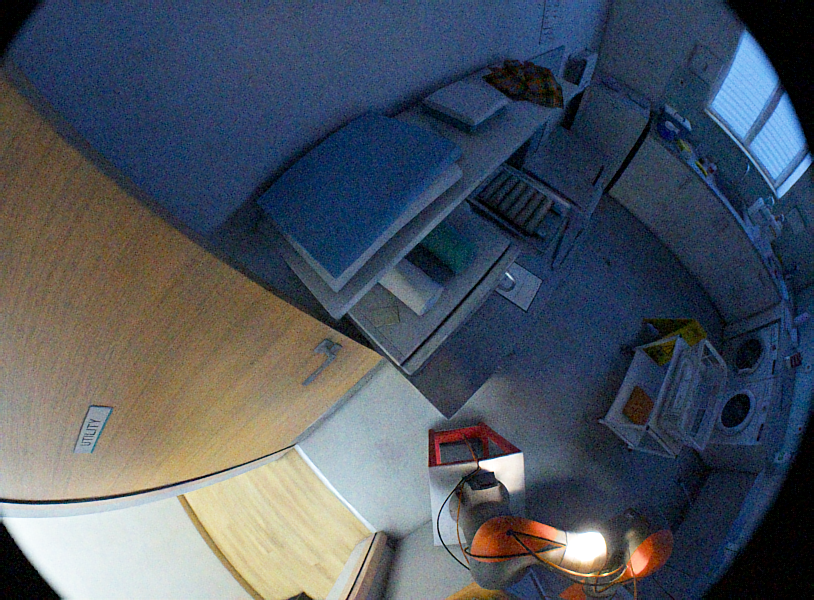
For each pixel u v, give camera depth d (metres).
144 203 0.176
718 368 0.555
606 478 1.070
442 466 0.788
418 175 0.344
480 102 0.441
